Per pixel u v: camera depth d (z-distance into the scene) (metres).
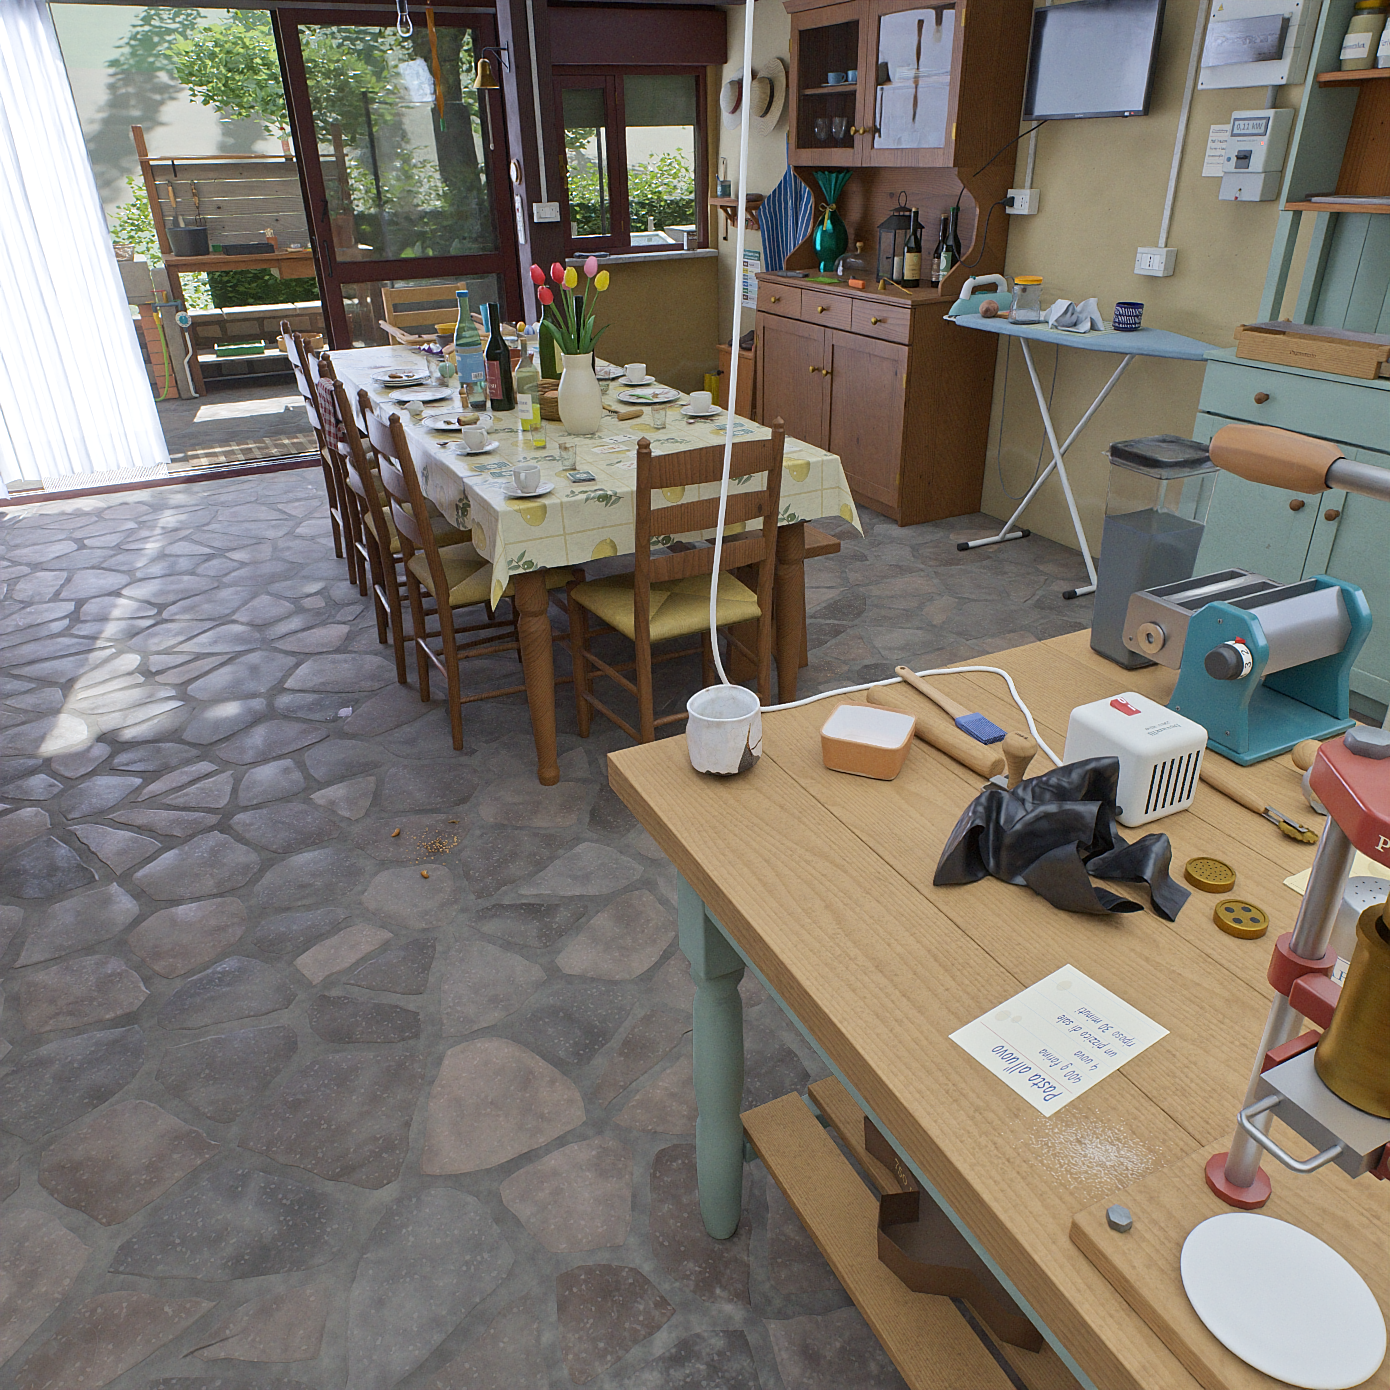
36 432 4.970
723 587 2.715
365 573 3.927
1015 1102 0.822
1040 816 1.036
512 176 5.269
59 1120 1.841
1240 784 1.175
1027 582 3.924
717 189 6.084
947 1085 0.838
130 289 6.813
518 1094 1.863
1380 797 0.534
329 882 2.414
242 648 3.564
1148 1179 0.735
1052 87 3.694
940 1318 1.296
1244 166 3.168
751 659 2.757
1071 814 1.023
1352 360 2.729
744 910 1.033
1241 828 1.135
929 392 4.295
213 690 3.290
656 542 2.515
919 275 4.392
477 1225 1.640
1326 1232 0.698
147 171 7.013
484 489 2.467
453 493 2.667
